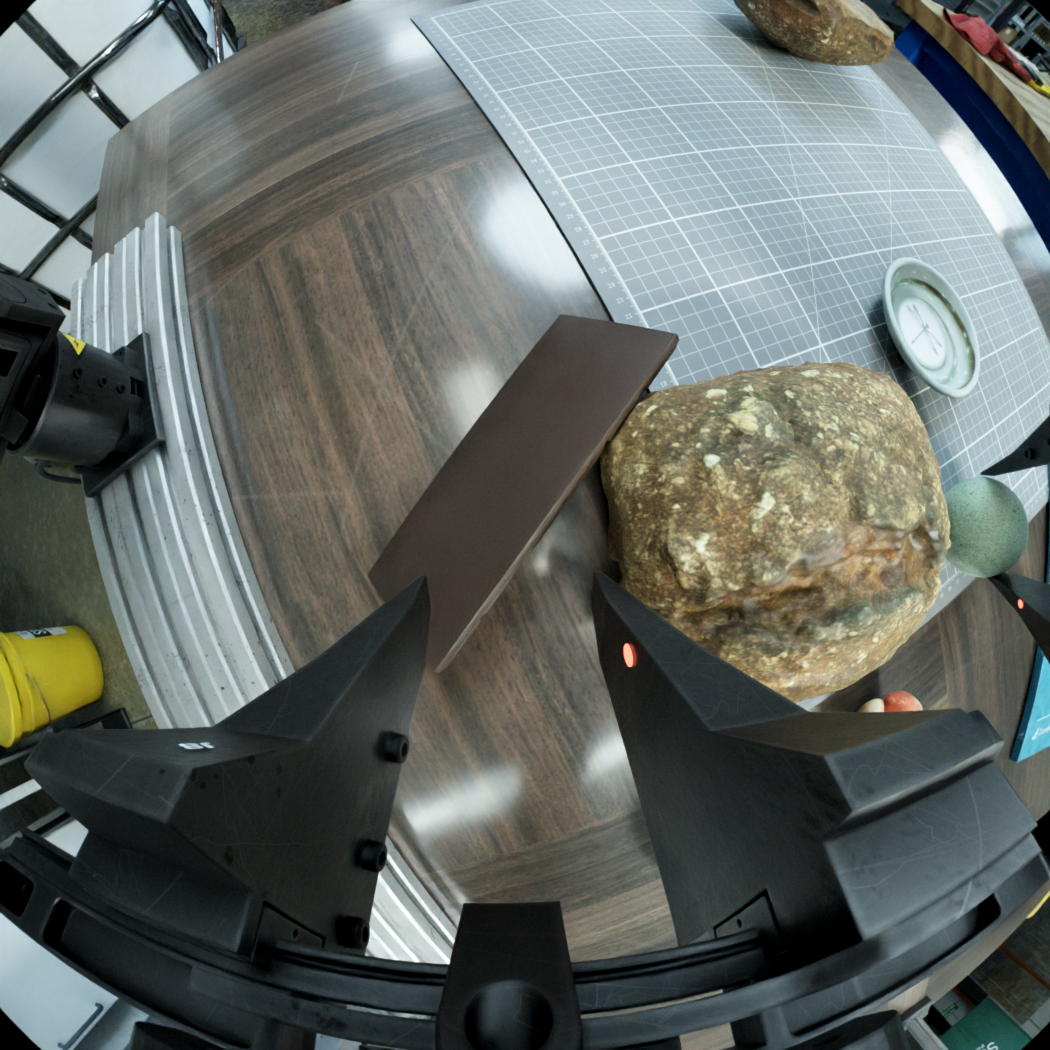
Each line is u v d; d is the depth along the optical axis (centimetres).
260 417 20.4
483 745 20.2
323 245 20.7
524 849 20.1
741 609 13.5
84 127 27.2
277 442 20.4
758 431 13.1
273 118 20.9
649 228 20.6
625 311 20.5
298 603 20.2
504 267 20.7
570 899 20.0
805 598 12.9
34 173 26.5
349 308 20.6
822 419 12.5
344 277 20.6
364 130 20.9
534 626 20.4
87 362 12.8
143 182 20.7
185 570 17.2
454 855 20.0
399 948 16.8
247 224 20.7
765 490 12.5
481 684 20.3
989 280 21.1
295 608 20.2
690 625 14.4
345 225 20.7
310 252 20.6
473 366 20.6
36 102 17.0
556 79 20.9
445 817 20.1
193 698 17.0
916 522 11.2
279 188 20.7
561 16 21.1
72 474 90.8
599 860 20.1
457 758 20.2
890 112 21.5
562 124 20.8
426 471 20.5
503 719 20.2
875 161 21.2
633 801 20.2
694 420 14.2
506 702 20.3
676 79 21.0
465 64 20.9
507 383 20.0
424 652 9.7
